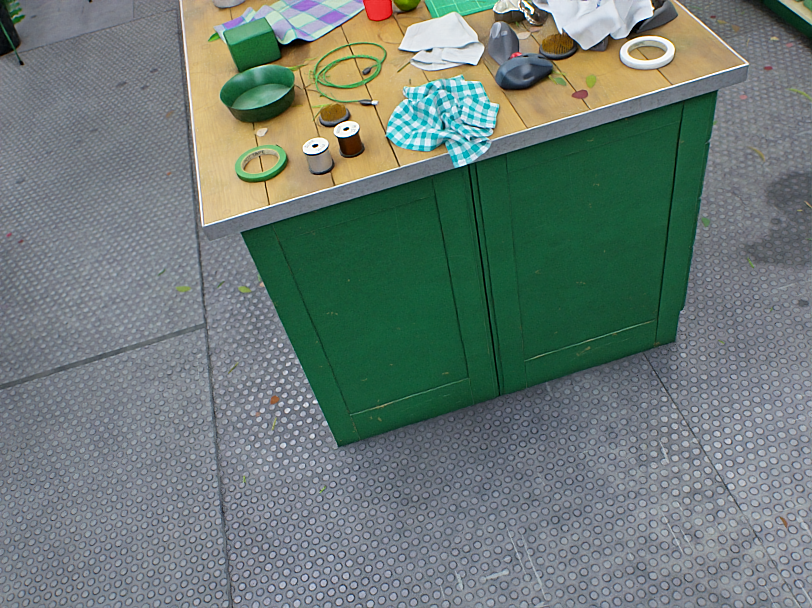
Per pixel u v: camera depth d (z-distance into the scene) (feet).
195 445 7.218
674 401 6.693
